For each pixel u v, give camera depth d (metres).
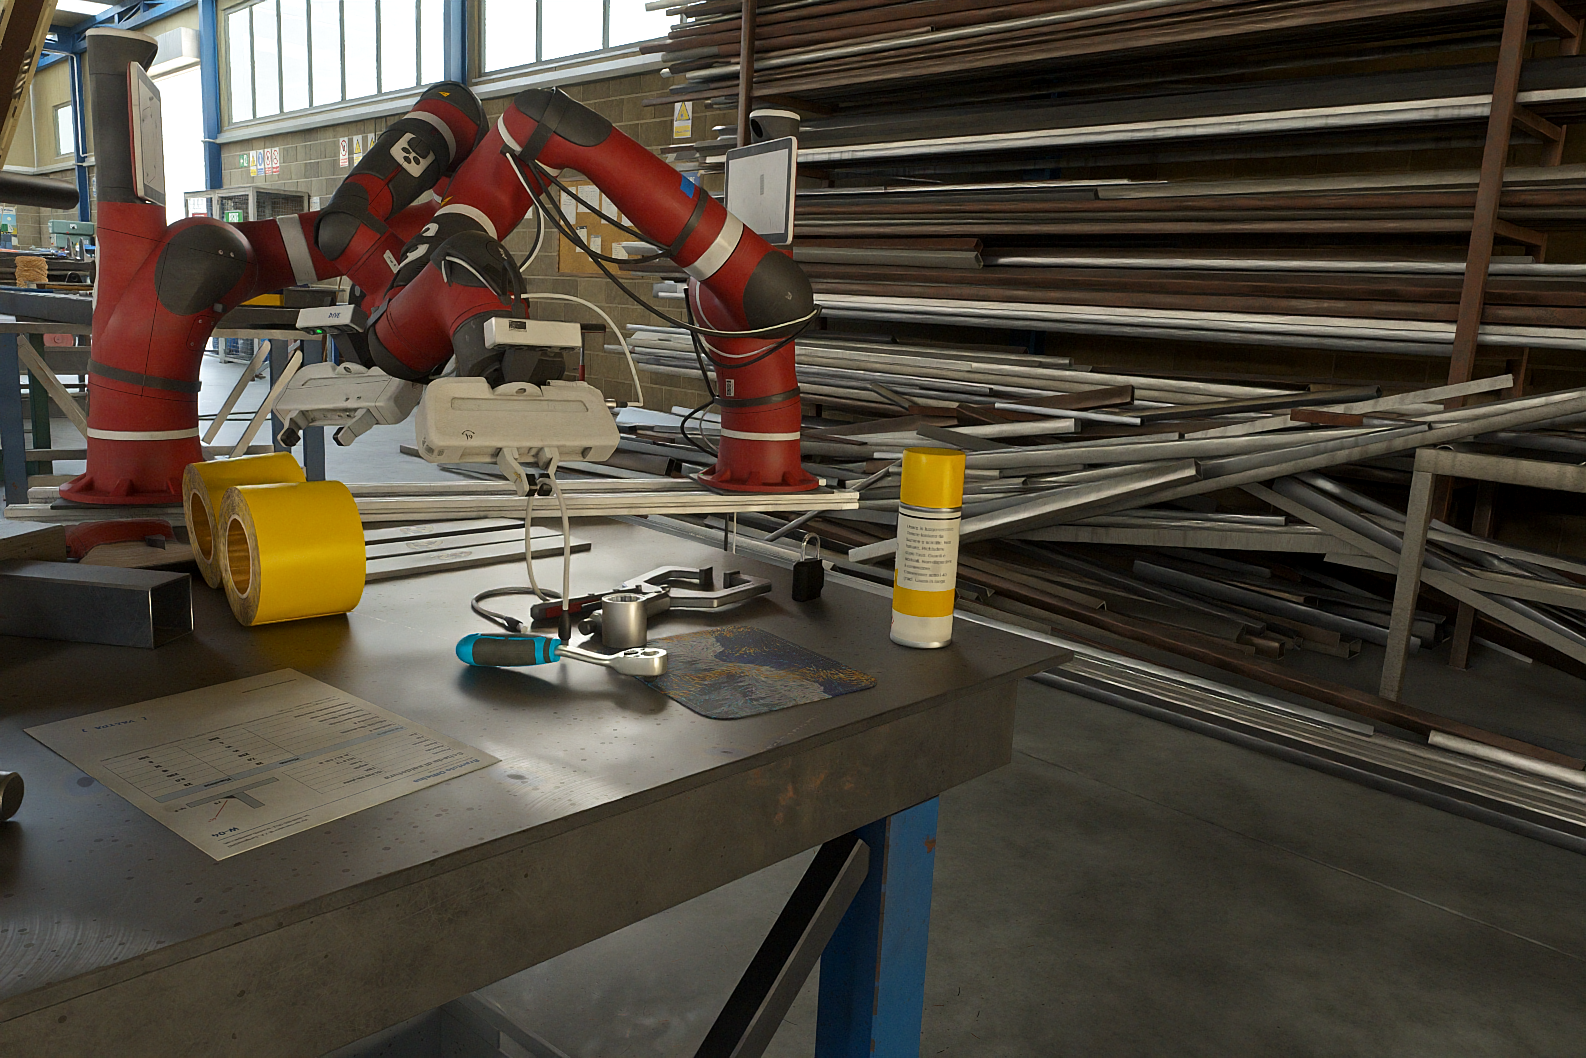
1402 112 4.133
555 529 1.670
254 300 5.188
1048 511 4.058
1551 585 3.238
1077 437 4.802
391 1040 1.481
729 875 0.943
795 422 1.917
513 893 0.791
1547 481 3.032
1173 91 4.994
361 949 0.716
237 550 1.163
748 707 0.980
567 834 0.816
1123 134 4.912
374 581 1.330
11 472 4.663
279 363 5.887
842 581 4.444
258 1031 0.677
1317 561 4.240
